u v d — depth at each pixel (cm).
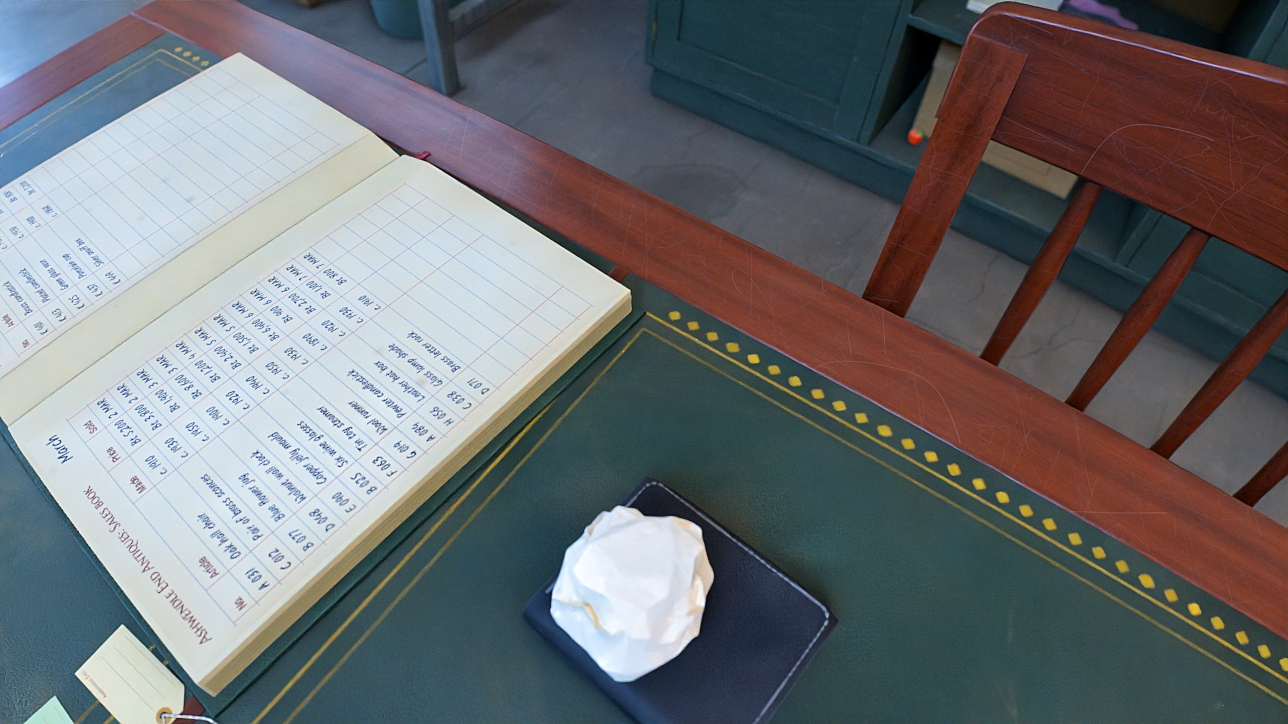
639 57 199.2
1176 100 36.5
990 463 39.9
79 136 56.0
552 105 186.4
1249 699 32.4
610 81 192.6
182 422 38.5
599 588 29.1
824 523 37.9
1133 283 144.1
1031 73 39.9
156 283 45.0
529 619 33.7
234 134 53.0
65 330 42.5
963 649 34.2
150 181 50.1
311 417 38.8
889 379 43.0
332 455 37.5
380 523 35.7
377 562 36.2
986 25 39.8
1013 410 41.9
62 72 61.4
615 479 39.2
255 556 34.4
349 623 34.8
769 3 151.4
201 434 38.1
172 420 38.6
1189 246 40.7
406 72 194.5
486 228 46.9
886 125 163.9
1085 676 33.4
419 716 32.4
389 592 35.6
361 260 45.2
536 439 40.6
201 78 57.3
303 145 52.2
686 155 175.7
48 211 48.5
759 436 40.8
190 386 39.8
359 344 41.5
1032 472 39.6
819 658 34.0
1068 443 40.6
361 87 59.0
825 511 38.3
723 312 45.8
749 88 167.3
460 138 55.3
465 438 38.3
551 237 49.4
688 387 42.6
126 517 35.4
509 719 32.4
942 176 45.6
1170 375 140.5
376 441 38.0
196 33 64.4
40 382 41.0
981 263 156.8
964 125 43.1
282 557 34.4
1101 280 148.2
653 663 29.7
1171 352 143.8
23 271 45.3
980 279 154.1
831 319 45.6
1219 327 137.8
